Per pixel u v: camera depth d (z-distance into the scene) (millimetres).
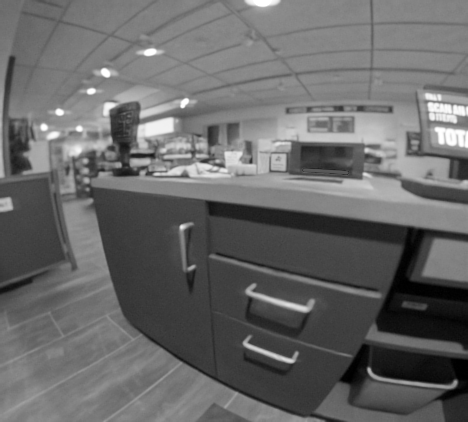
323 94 3738
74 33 1327
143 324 839
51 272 1460
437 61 1499
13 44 1104
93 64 2124
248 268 436
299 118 4603
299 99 4248
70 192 6268
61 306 1066
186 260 490
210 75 3049
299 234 380
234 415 531
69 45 1514
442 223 230
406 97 2990
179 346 710
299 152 745
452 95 332
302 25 1541
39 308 989
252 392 554
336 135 4258
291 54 2231
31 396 418
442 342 285
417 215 251
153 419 483
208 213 480
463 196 230
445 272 237
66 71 2112
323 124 4332
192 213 487
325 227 351
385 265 303
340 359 358
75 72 2221
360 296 318
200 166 727
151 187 557
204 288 528
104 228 793
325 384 390
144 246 639
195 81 3297
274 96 4162
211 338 576
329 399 494
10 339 664
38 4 766
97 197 770
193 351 663
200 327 589
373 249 311
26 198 1138
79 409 445
